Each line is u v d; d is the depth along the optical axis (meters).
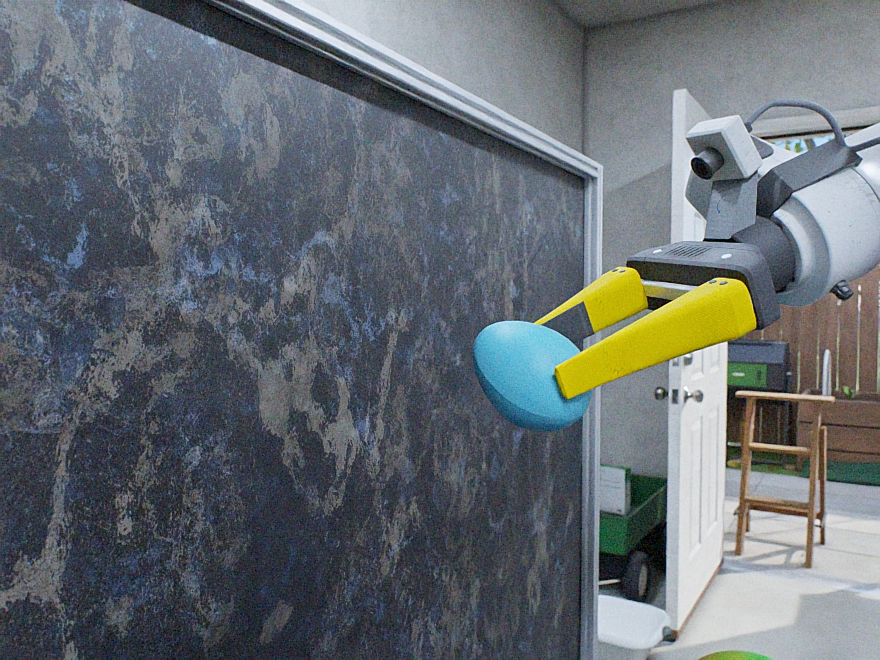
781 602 3.057
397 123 0.587
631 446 3.686
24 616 0.328
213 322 0.422
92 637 0.358
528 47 3.169
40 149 0.330
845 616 2.921
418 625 0.632
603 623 2.753
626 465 3.703
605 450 3.759
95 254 0.355
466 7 2.694
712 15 3.415
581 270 0.992
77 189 0.346
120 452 0.370
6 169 0.317
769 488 4.932
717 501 3.304
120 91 0.366
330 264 0.515
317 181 0.501
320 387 0.508
